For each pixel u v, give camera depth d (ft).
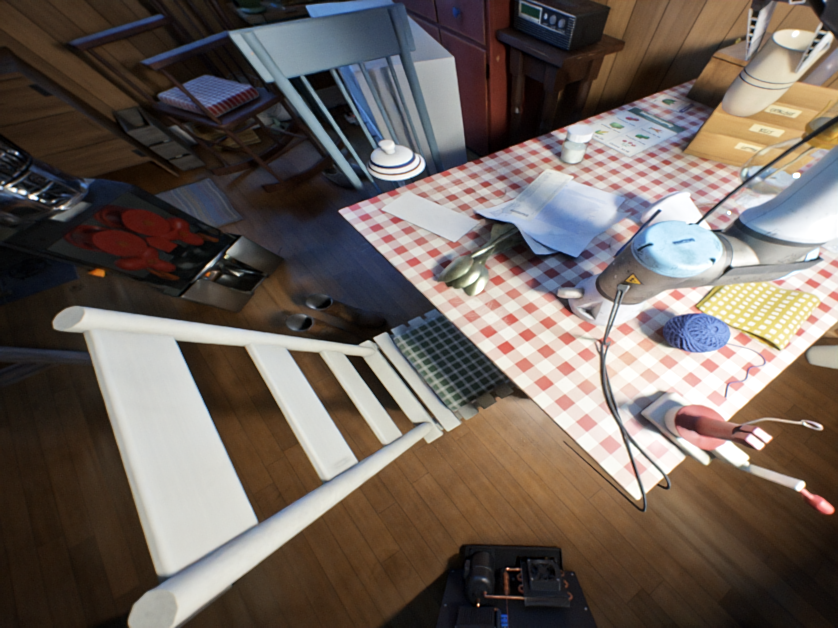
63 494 2.951
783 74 1.203
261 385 3.516
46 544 2.760
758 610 2.654
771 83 1.242
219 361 3.645
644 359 1.336
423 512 2.949
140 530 2.827
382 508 2.957
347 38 1.843
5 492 2.947
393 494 3.017
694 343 1.188
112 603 2.577
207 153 5.600
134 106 4.869
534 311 1.443
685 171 1.999
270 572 2.701
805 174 0.720
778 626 2.606
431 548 2.813
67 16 3.852
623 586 2.712
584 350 1.350
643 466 1.125
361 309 3.775
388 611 2.594
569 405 1.229
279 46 1.718
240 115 3.924
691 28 2.807
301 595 2.631
